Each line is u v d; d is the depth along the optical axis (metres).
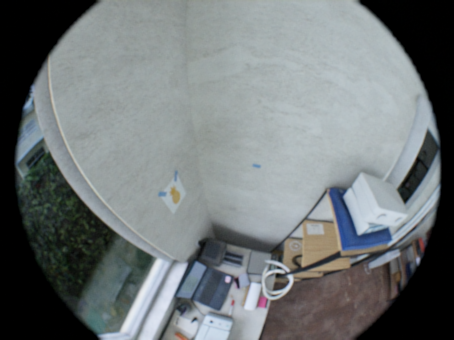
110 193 0.209
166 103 0.338
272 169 0.547
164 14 0.144
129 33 0.110
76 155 0.118
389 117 0.189
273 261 0.745
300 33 0.190
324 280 0.944
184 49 0.307
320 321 0.446
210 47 0.300
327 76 0.250
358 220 0.266
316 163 0.456
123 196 0.249
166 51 0.244
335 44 0.162
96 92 0.124
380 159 0.300
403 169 0.187
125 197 0.256
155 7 0.102
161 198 0.408
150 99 0.273
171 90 0.339
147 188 0.336
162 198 0.412
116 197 0.227
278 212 0.723
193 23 0.236
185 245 0.634
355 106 0.259
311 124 0.374
